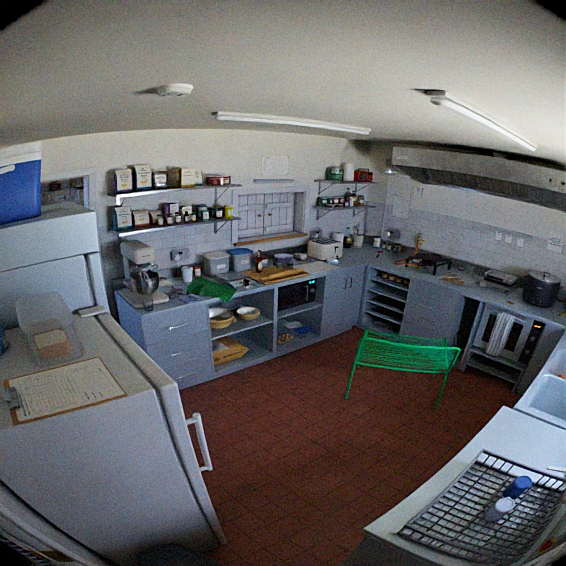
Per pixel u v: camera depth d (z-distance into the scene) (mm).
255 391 2967
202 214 2867
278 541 1482
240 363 3185
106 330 1142
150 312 2437
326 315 3656
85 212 1136
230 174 3110
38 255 1067
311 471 2092
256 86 1060
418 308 3438
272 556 1356
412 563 743
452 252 3724
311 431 2498
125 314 2699
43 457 665
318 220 3979
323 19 416
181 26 424
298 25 454
